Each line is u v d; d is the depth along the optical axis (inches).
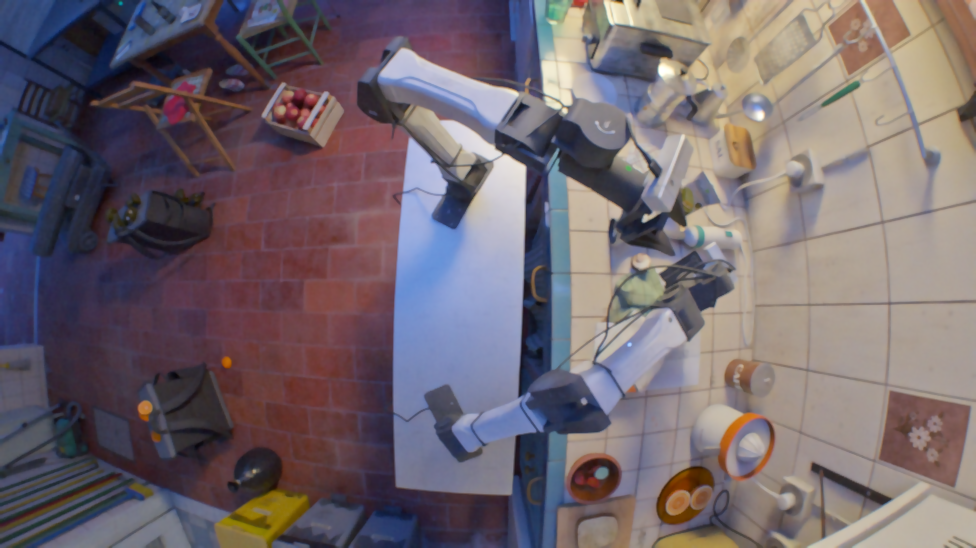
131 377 62.78
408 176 31.45
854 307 16.90
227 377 63.09
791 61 17.81
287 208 65.03
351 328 63.79
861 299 16.25
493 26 67.32
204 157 65.76
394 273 64.32
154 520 52.69
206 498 61.32
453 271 31.01
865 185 15.17
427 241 31.14
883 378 13.80
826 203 19.24
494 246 31.13
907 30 8.46
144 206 45.18
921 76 8.72
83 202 55.78
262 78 62.66
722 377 29.14
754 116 24.25
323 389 63.16
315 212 64.93
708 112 28.29
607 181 14.50
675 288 19.79
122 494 50.98
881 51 10.93
